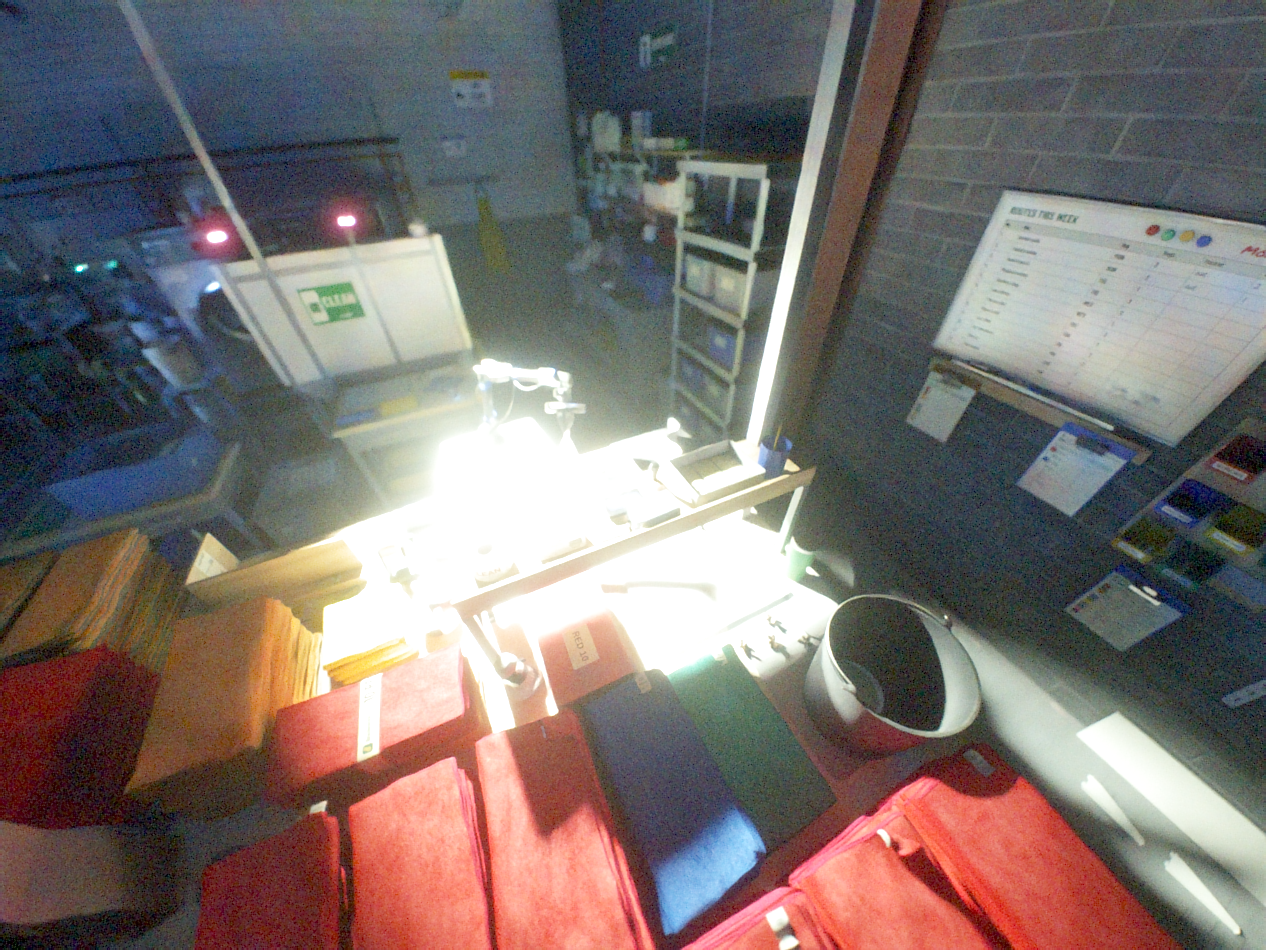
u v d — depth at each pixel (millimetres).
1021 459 1638
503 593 815
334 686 1011
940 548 2097
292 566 1155
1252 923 1207
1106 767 1584
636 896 608
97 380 3784
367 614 1056
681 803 720
